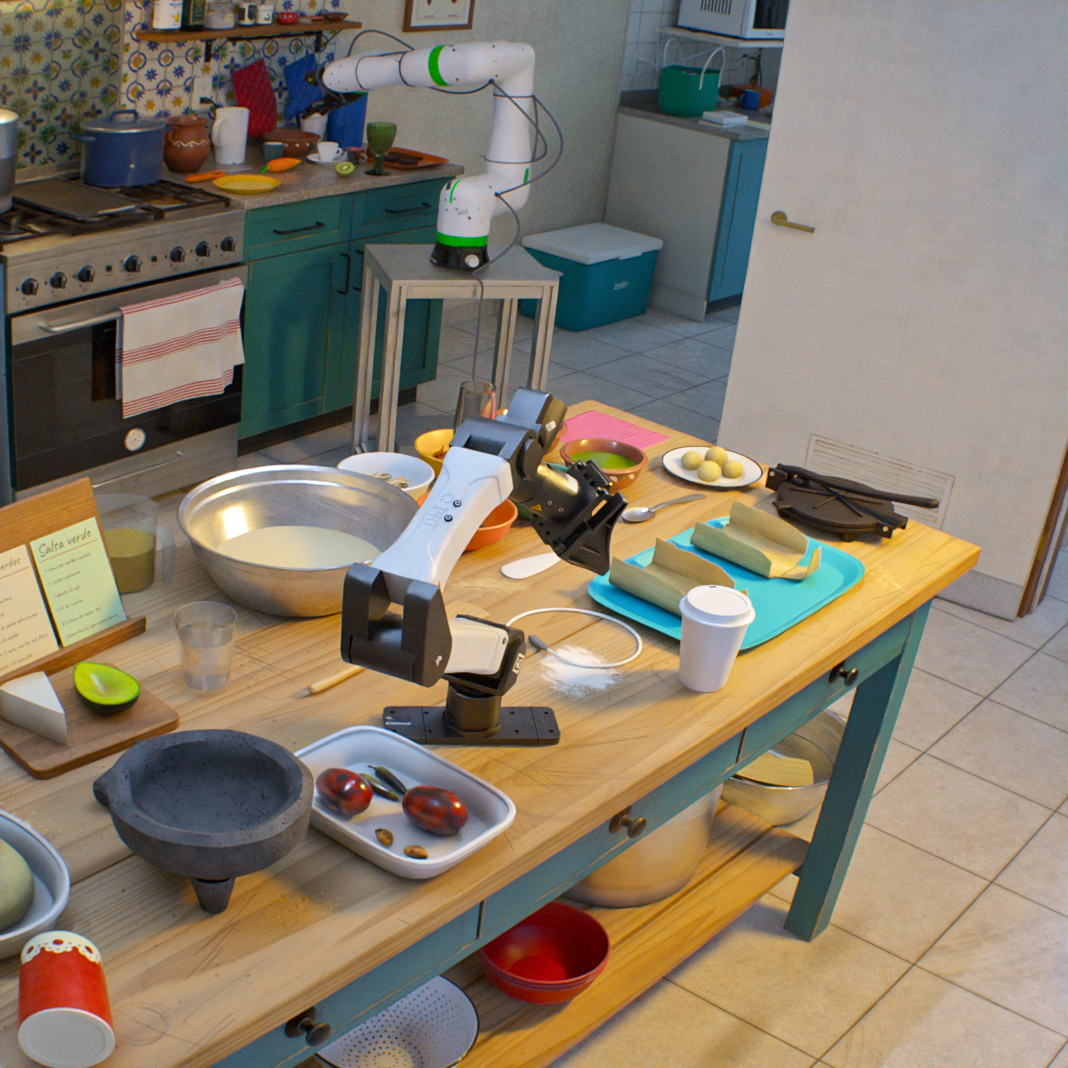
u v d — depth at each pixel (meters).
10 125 3.488
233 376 4.098
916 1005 2.562
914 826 3.080
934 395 3.824
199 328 3.840
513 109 3.818
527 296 3.846
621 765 1.711
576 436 2.596
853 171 3.681
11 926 1.335
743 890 2.550
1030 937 2.756
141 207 3.710
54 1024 1.155
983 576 3.955
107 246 3.581
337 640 1.902
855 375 3.918
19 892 1.323
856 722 2.477
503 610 2.016
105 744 1.614
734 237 6.015
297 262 4.194
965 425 3.812
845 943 2.716
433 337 4.809
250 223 3.995
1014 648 3.841
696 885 2.568
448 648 1.464
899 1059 2.428
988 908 2.836
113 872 1.440
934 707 3.533
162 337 3.736
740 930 2.733
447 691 1.716
